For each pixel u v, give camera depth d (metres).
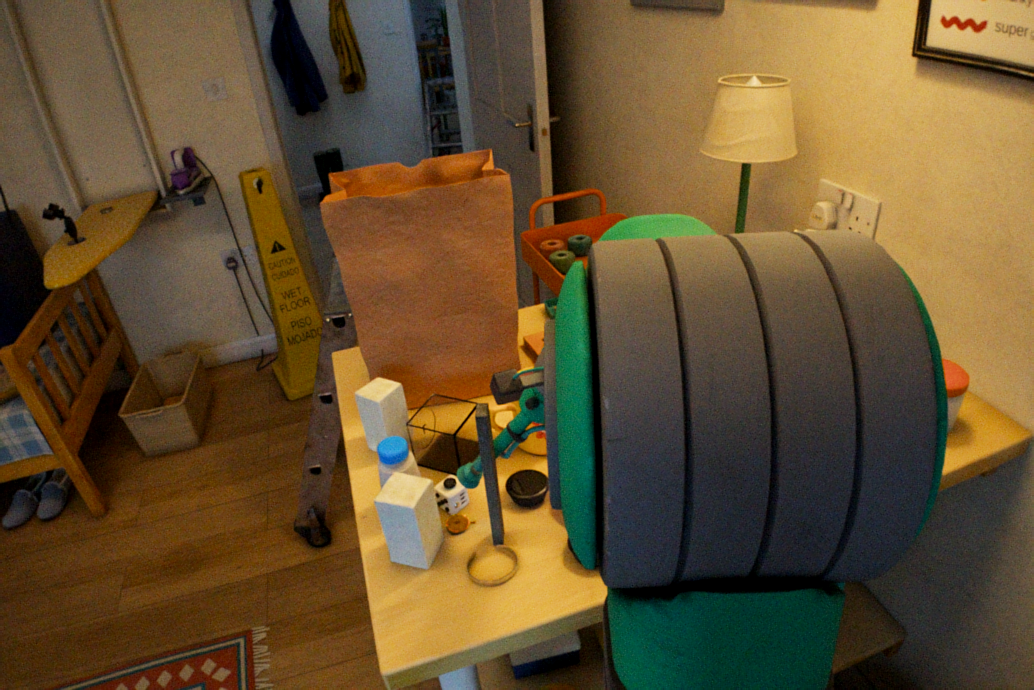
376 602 0.700
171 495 2.181
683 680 0.166
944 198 0.868
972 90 0.773
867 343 0.135
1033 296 0.766
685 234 0.259
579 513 0.154
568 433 0.151
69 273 1.719
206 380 2.636
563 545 0.743
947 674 1.051
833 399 0.133
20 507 2.120
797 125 1.129
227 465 2.295
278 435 2.421
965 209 0.838
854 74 0.966
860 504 0.137
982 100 0.763
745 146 1.019
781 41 1.104
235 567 1.875
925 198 0.901
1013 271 0.787
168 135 2.378
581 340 0.149
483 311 0.923
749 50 1.196
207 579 1.843
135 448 2.439
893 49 0.878
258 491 2.159
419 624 0.671
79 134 2.259
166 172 2.447
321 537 1.880
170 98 2.311
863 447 0.133
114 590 1.829
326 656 1.594
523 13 1.803
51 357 2.136
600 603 0.673
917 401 0.131
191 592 1.805
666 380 0.138
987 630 0.947
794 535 0.142
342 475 2.187
